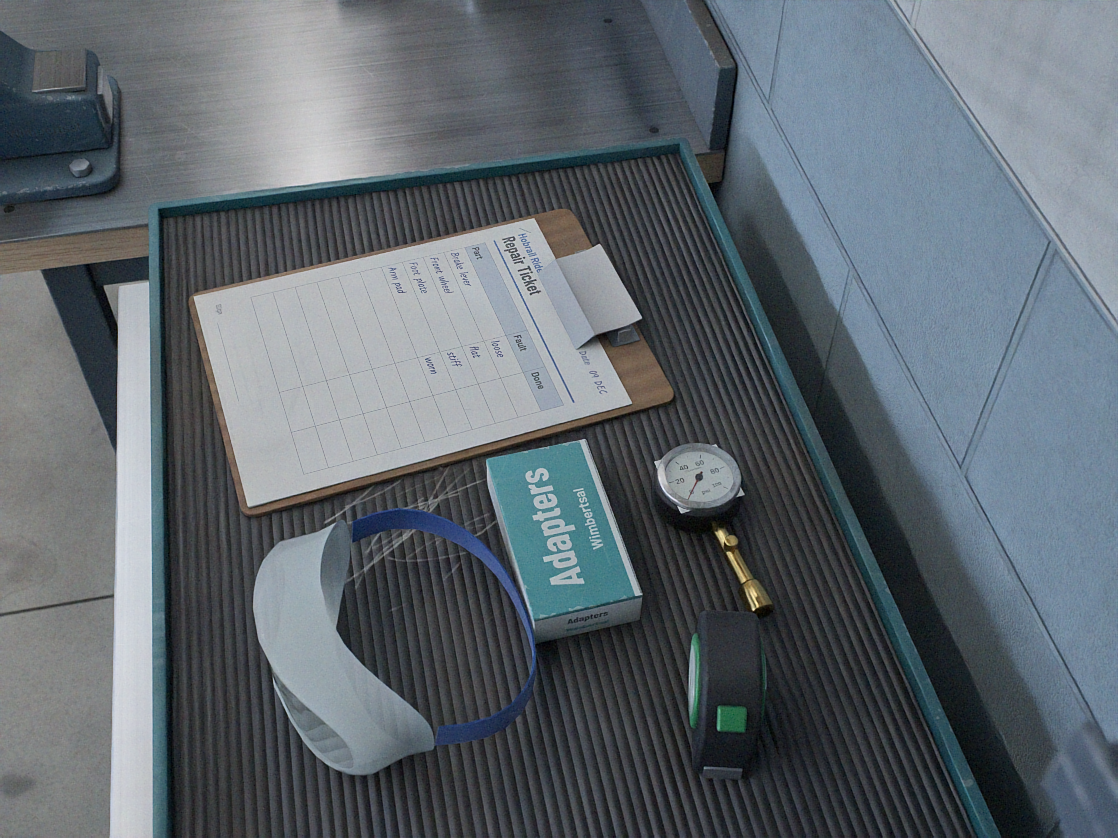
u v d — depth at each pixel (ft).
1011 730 2.700
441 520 2.741
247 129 4.033
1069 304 2.230
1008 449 2.522
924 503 2.952
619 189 3.605
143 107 4.100
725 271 3.390
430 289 3.312
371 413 3.036
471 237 3.443
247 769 2.473
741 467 2.962
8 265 3.762
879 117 2.874
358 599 2.722
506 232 3.457
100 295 4.056
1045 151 2.232
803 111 3.323
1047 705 2.530
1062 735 2.491
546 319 3.245
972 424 2.656
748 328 3.254
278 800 2.433
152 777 2.573
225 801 2.431
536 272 3.356
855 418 3.291
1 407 7.185
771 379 3.141
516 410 3.046
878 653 2.648
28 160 3.848
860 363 3.201
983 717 2.823
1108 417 2.166
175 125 4.042
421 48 4.328
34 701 6.016
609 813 2.421
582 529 2.721
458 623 2.686
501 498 2.772
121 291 3.473
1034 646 2.544
